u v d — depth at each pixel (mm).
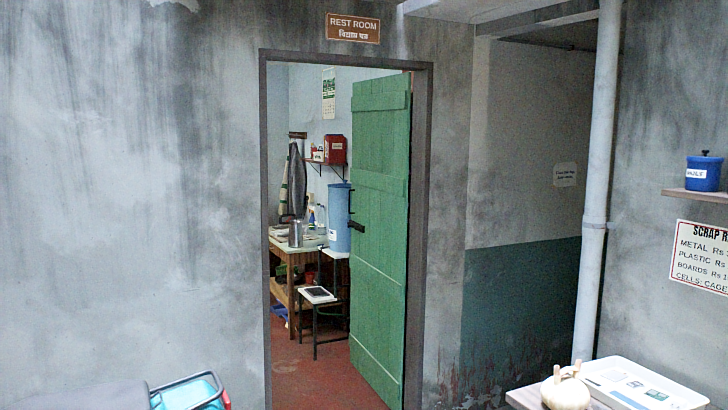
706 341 1686
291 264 4031
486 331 3011
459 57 2643
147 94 2004
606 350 2050
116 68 1940
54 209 1914
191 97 2080
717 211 1634
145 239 2080
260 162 2247
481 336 2998
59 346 1989
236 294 2288
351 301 3646
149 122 2022
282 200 5419
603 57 1884
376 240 3180
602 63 1889
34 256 1906
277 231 4433
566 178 3126
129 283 2076
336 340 3825
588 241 1995
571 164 3129
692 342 1730
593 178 1957
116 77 1945
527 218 3027
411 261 2813
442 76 2613
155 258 2108
